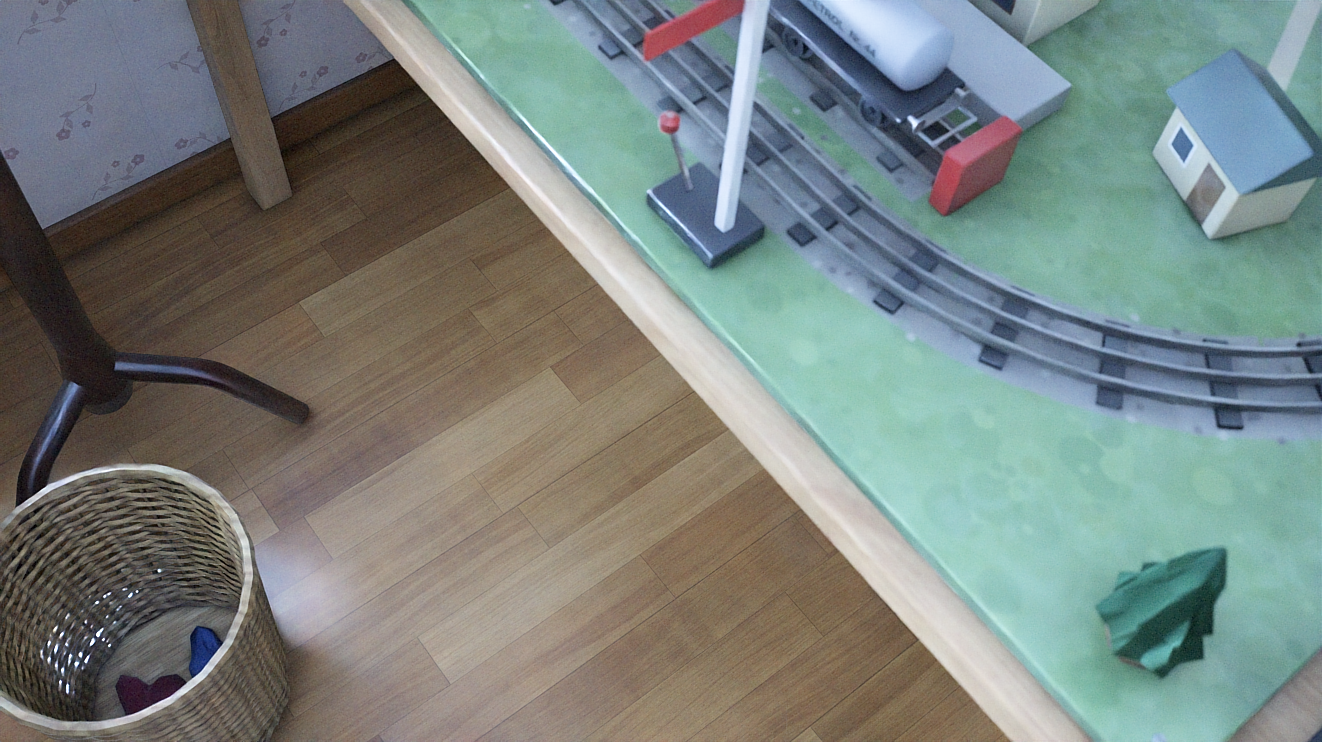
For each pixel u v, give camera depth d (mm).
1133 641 590
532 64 808
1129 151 793
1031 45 838
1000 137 733
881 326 714
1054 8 821
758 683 1400
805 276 730
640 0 833
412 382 1581
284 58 1669
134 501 1237
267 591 1429
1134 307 730
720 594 1453
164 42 1532
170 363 1409
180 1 1505
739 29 833
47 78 1463
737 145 668
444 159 1772
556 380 1592
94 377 1370
